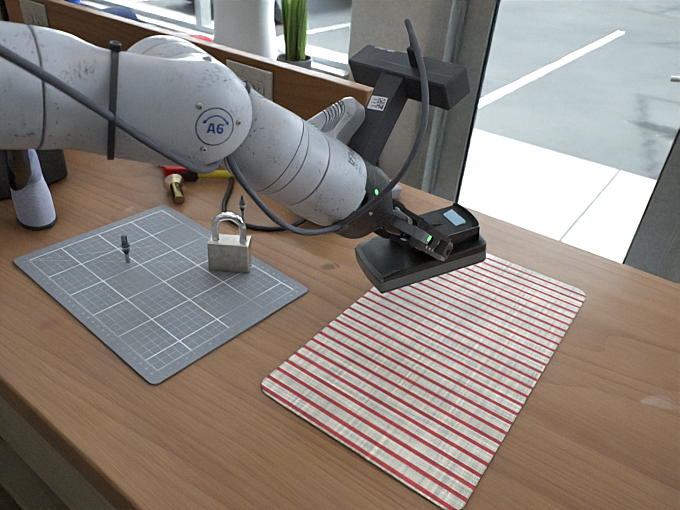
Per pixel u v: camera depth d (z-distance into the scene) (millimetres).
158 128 336
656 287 731
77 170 911
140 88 323
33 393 516
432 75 469
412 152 424
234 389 535
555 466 485
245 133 370
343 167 460
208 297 649
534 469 481
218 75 343
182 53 352
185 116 337
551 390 562
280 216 826
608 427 526
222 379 545
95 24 1249
